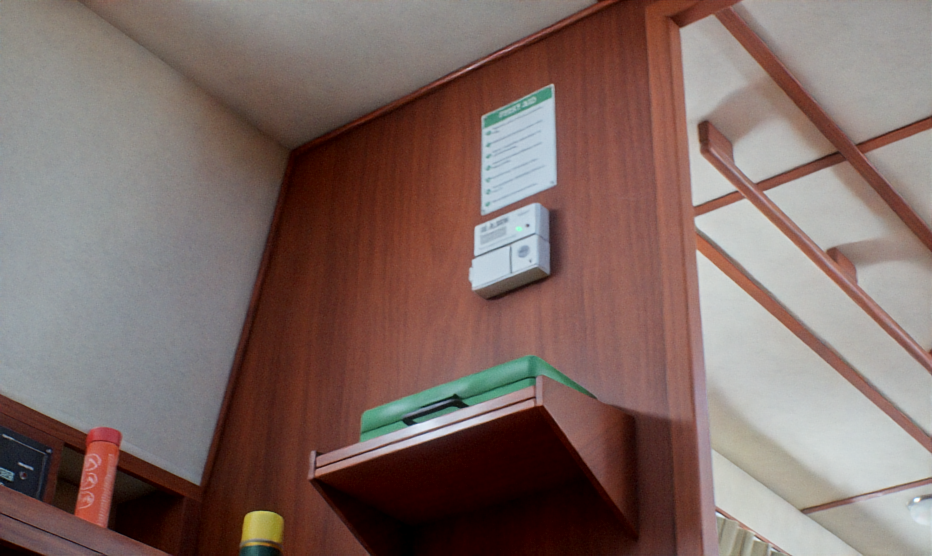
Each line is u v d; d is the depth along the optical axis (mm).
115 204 2520
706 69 2634
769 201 2865
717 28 2543
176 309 2590
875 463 3987
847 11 2500
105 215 2500
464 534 2157
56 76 2464
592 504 2036
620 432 2012
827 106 2714
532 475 2055
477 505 2147
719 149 2745
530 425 1925
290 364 2585
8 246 2344
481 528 2142
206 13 2540
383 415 2116
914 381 3593
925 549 4488
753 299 3290
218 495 2545
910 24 2523
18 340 2333
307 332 2595
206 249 2663
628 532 1962
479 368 2291
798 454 3951
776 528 4142
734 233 3071
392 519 2191
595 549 1999
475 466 2035
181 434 2558
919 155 2832
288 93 2717
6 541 1679
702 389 2026
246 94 2722
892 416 3737
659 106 2288
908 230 3047
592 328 2183
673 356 2049
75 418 2394
